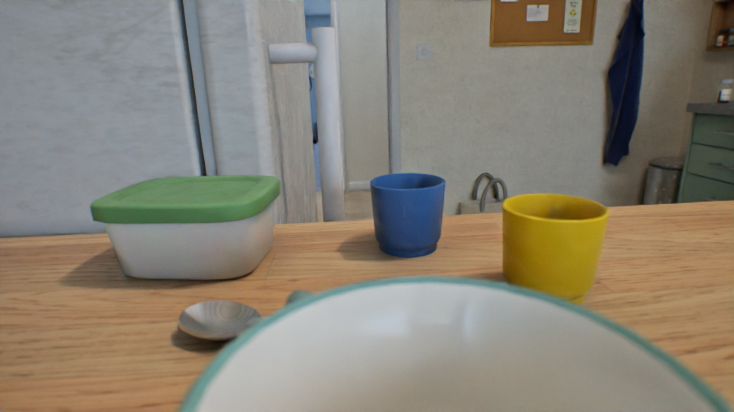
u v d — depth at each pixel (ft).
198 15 1.069
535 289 0.682
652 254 0.875
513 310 0.332
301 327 0.321
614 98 7.791
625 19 7.731
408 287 0.354
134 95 1.105
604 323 0.281
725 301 0.679
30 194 1.163
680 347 0.569
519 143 8.295
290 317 0.313
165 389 0.529
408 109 7.994
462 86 7.926
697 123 5.890
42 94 1.091
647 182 8.149
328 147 1.284
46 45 1.058
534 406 0.329
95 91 1.097
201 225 0.783
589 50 7.858
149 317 0.704
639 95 7.783
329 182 1.316
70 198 1.173
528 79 7.953
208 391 0.237
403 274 0.832
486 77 7.902
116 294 0.790
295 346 0.318
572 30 7.690
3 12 1.030
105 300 0.768
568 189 8.624
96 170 1.155
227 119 1.136
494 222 1.117
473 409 0.360
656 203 7.935
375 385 0.363
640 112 8.248
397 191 0.858
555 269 0.656
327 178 1.313
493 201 8.469
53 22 1.044
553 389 0.315
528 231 0.661
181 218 0.768
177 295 0.779
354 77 12.791
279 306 0.727
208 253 0.807
